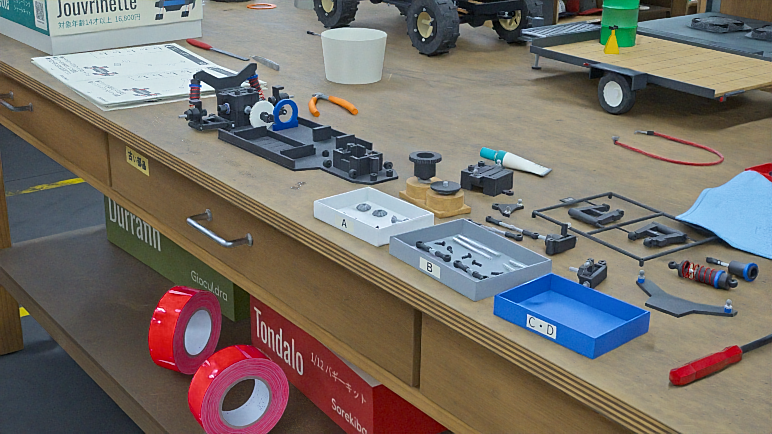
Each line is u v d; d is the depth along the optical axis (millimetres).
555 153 1304
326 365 1609
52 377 2237
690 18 3490
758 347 817
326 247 1033
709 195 1138
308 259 1134
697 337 843
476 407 946
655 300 900
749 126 1434
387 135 1368
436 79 1667
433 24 1790
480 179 1149
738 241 1026
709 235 1052
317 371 1639
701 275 935
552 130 1401
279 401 1571
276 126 1366
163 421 1619
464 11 4656
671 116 1477
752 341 818
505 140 1354
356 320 1080
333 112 1471
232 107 1377
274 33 2002
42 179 3448
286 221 1086
